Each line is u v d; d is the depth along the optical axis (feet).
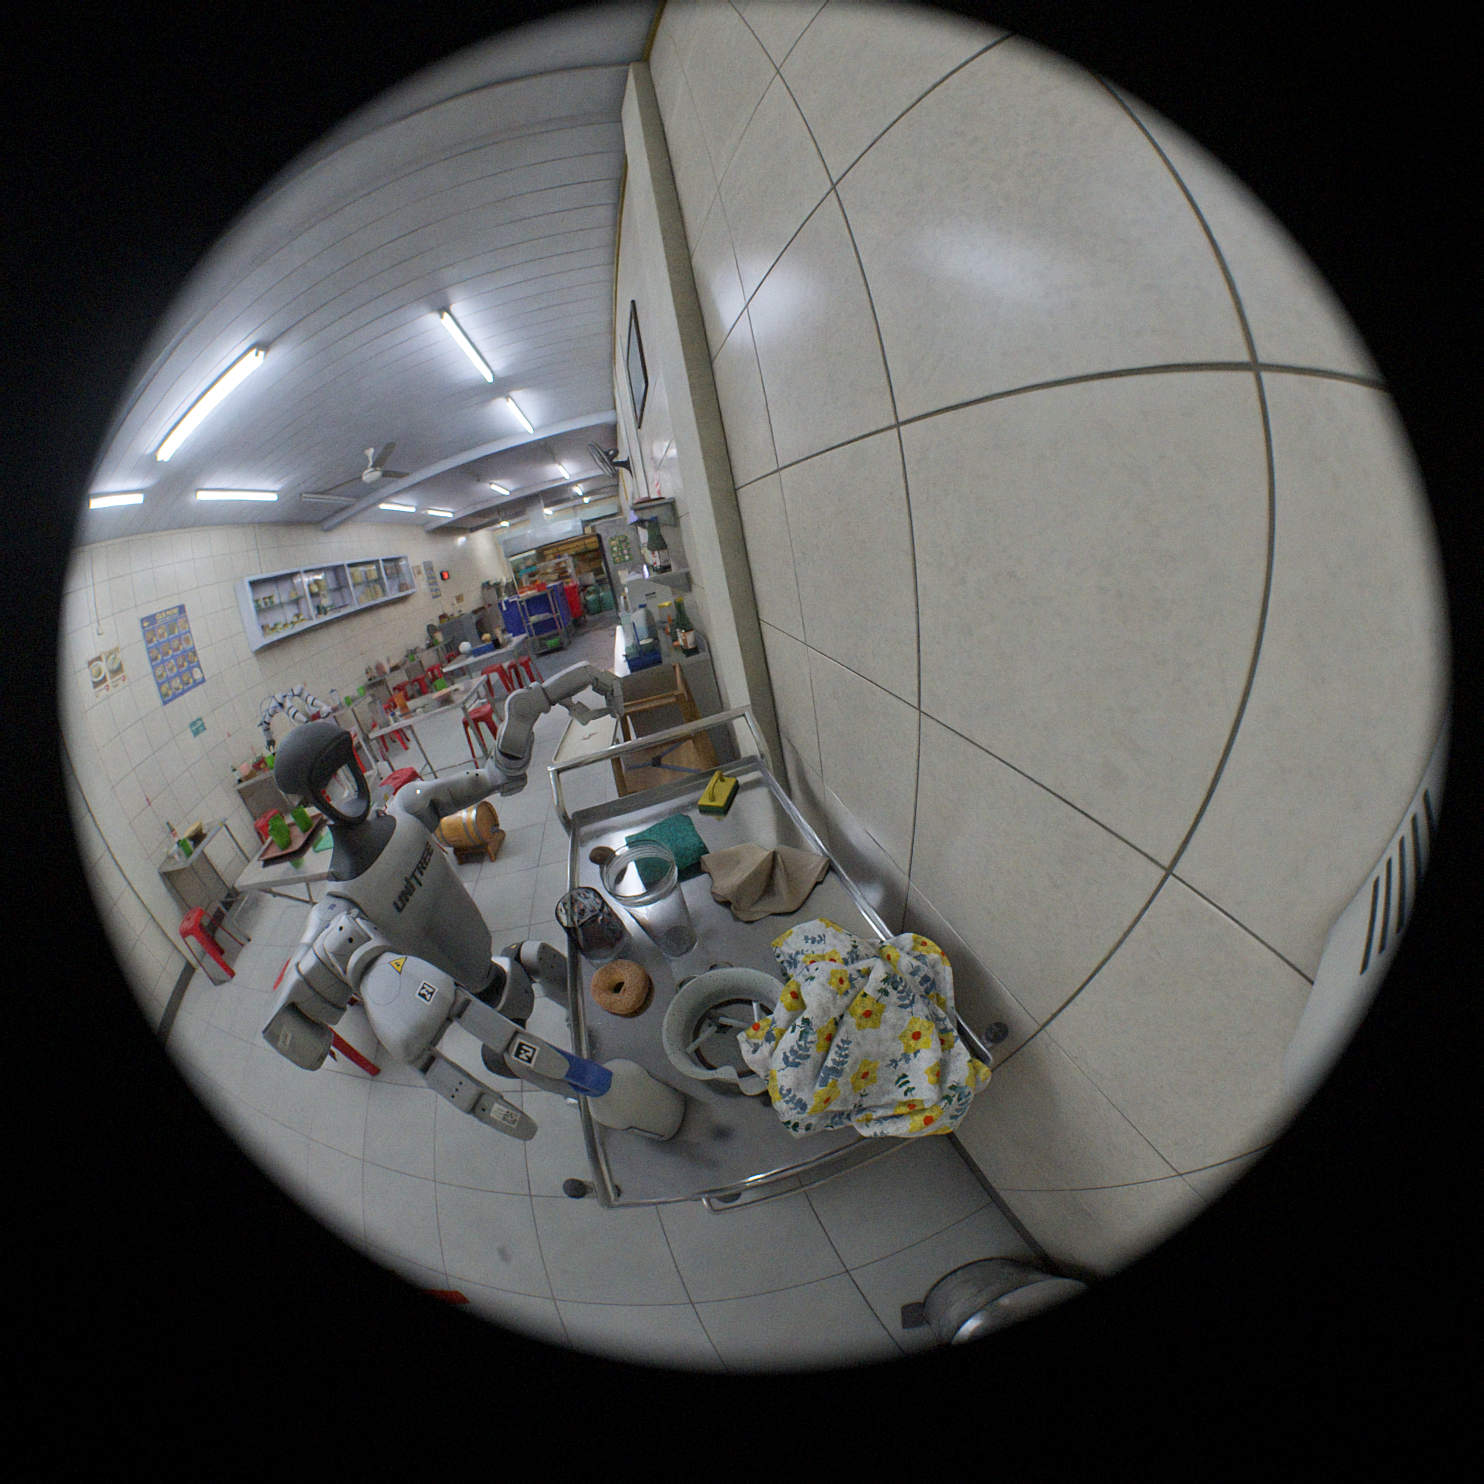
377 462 8.081
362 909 0.969
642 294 3.719
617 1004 1.338
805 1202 1.371
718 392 2.378
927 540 1.108
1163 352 0.285
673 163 1.396
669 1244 0.948
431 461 12.036
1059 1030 0.802
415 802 1.593
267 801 6.335
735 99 0.538
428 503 17.690
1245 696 0.349
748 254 1.298
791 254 1.047
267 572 7.526
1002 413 0.688
